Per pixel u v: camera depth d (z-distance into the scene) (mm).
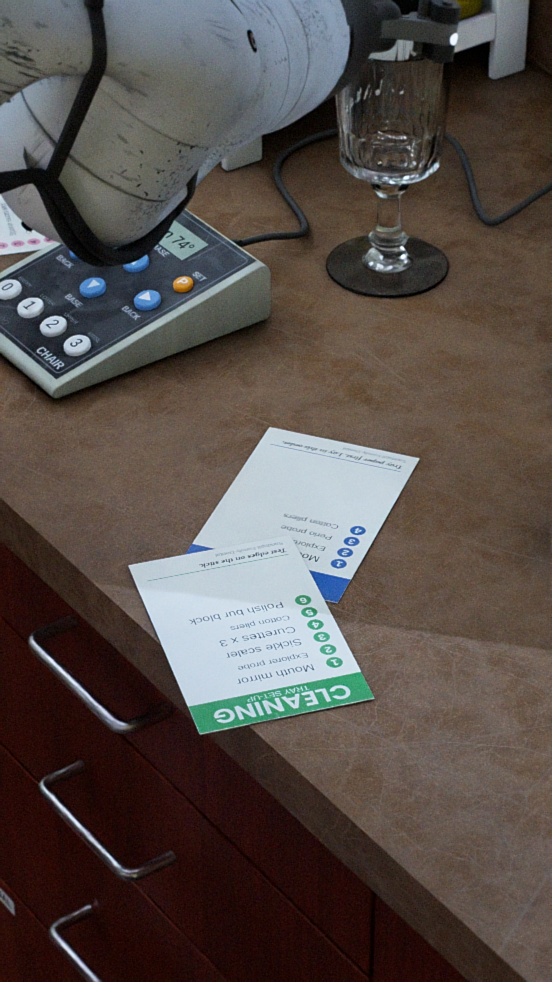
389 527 1383
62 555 1363
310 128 1759
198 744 1377
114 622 1338
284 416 1471
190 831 1425
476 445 1447
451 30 1113
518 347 1531
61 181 888
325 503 1400
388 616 1321
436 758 1231
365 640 1304
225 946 1440
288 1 1001
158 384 1498
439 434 1456
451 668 1286
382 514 1391
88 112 876
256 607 1323
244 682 1275
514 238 1637
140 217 906
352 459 1434
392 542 1372
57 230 892
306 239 1635
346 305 1570
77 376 1480
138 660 1330
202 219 1656
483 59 1847
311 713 1258
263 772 1255
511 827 1192
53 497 1405
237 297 1527
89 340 1496
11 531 1409
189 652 1294
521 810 1202
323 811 1216
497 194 1684
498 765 1227
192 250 1547
